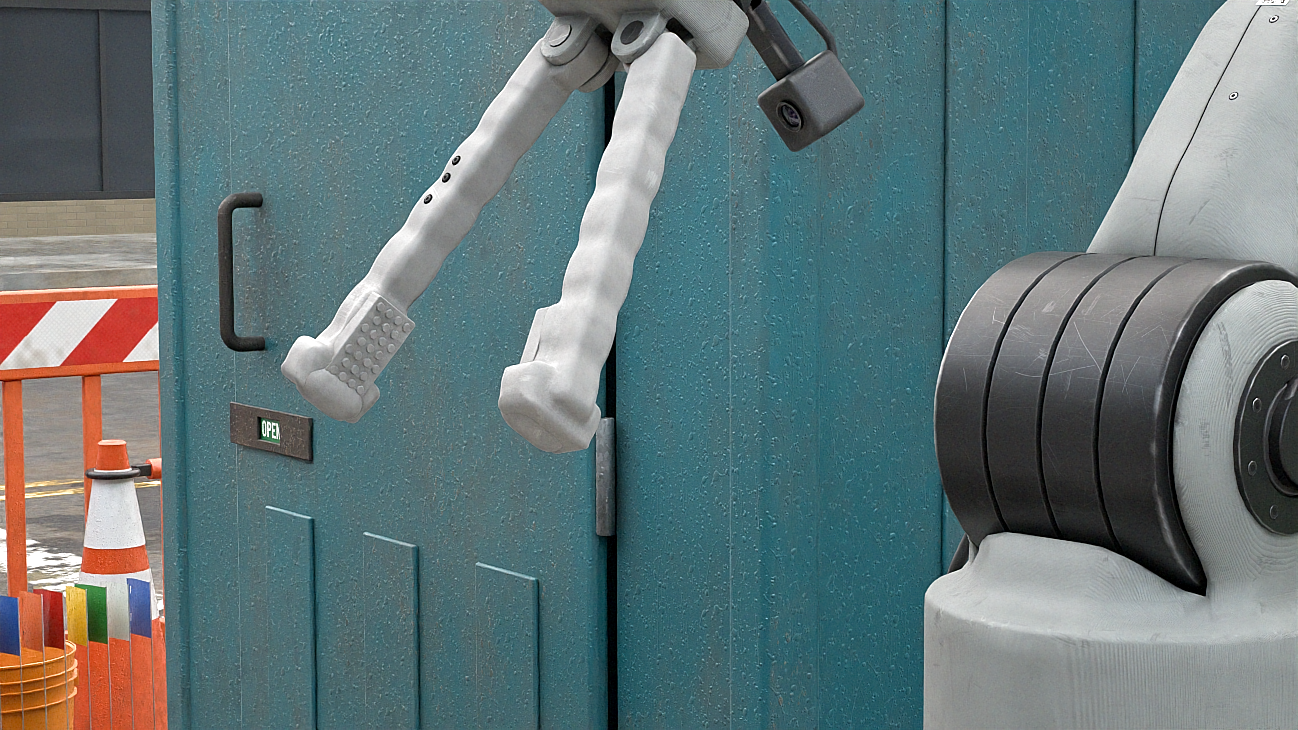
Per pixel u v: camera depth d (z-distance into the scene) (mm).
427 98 2302
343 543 2486
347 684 2496
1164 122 1042
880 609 2031
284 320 2561
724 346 1991
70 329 5376
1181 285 958
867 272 1996
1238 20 1054
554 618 2178
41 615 4282
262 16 2561
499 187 819
